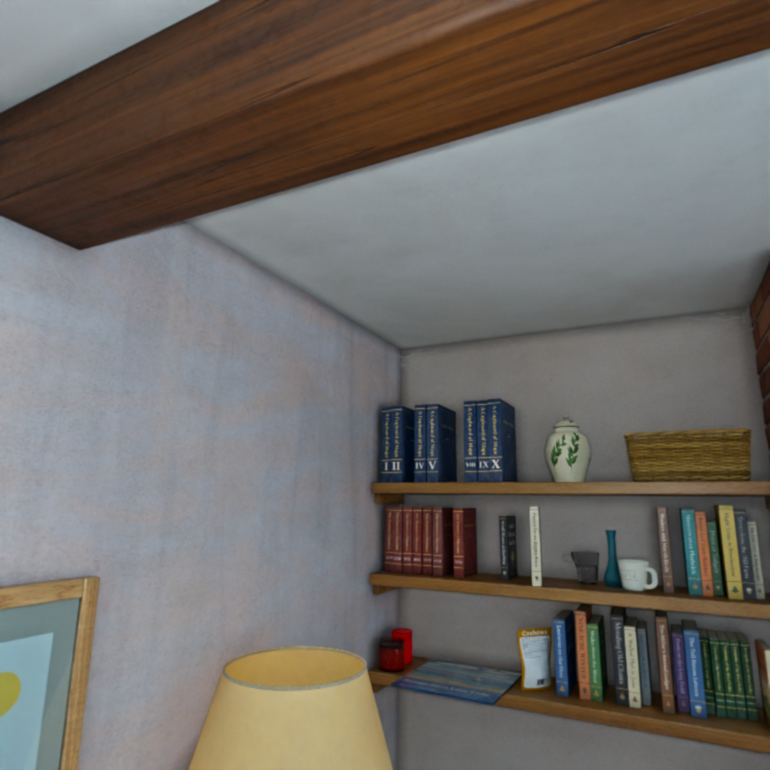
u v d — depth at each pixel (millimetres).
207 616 1190
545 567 1818
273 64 613
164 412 1132
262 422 1410
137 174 757
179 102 677
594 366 1875
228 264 1344
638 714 1435
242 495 1320
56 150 786
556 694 1578
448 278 1514
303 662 1211
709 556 1479
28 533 871
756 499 1598
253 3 651
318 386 1658
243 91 627
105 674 968
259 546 1360
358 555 1787
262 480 1391
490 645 1848
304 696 940
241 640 1276
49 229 916
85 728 928
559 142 941
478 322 1875
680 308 1717
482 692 1569
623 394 1816
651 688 1576
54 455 919
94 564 967
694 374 1734
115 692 982
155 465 1101
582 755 1666
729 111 862
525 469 1910
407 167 1017
